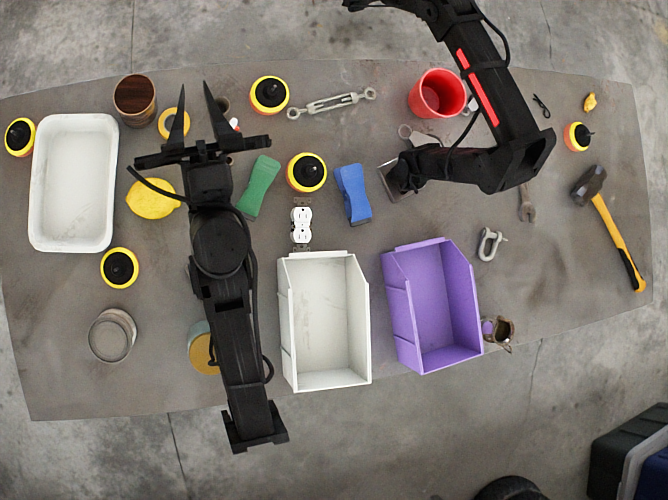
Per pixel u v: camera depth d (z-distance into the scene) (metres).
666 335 2.574
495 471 2.197
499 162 0.674
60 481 1.599
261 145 0.631
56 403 0.878
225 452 1.816
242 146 0.606
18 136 0.794
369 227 1.075
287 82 1.014
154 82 0.931
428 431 2.074
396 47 1.986
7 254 0.843
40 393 0.867
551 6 2.247
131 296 0.931
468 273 1.023
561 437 2.320
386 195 1.085
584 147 1.212
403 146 1.094
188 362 0.968
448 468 2.114
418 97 1.014
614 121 1.299
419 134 1.076
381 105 1.077
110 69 1.648
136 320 0.935
